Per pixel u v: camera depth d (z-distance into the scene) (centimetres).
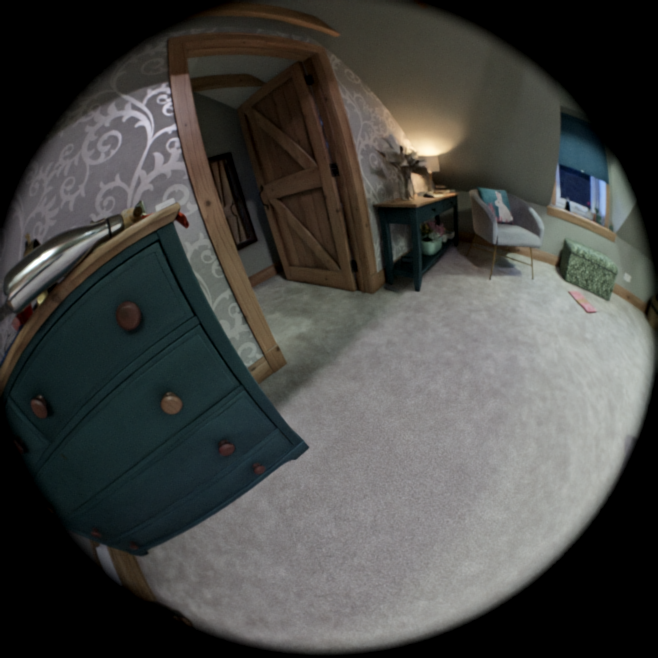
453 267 176.4
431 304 138.9
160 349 32.4
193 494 43.5
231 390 46.9
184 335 35.7
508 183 128.1
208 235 74.4
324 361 119.7
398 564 30.8
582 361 54.5
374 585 25.2
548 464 33.6
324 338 136.1
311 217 156.9
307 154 119.2
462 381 85.1
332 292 183.3
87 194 29.8
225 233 78.1
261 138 129.6
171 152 48.5
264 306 191.3
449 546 30.2
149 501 31.1
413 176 167.8
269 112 107.0
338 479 65.1
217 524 49.8
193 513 44.0
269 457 63.8
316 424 88.1
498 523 28.3
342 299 170.2
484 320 111.9
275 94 91.9
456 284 152.1
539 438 45.1
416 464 62.2
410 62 51.8
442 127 109.2
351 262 160.5
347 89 83.7
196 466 43.0
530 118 39.6
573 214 84.3
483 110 65.2
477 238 210.9
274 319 168.6
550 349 74.2
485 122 76.0
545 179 83.3
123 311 23.2
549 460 34.5
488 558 17.9
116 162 33.5
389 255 155.5
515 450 48.1
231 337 97.3
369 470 65.6
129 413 28.3
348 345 126.0
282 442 66.1
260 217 215.7
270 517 54.1
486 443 57.2
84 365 20.0
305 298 185.3
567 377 55.7
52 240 9.0
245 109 110.8
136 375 29.3
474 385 80.8
